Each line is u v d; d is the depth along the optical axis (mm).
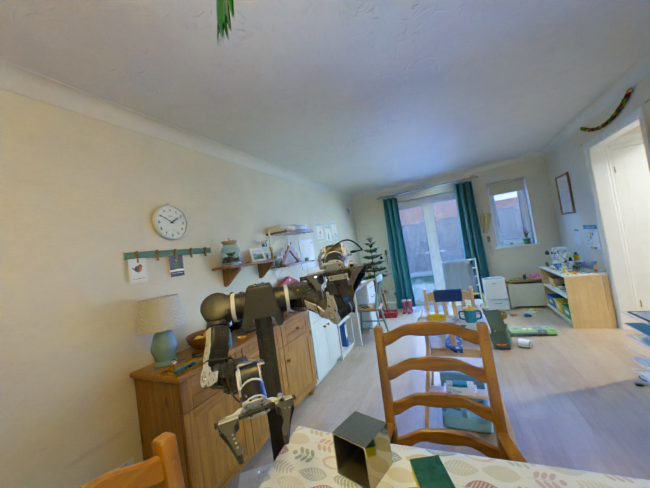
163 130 1938
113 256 1559
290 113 2016
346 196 5379
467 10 1309
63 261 1357
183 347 1857
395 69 1680
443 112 2375
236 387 718
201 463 1417
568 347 2707
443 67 1731
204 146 2268
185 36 1222
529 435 1670
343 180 4244
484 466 620
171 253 1867
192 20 1149
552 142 3783
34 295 1246
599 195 2979
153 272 1751
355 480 630
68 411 1290
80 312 1387
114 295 1534
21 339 1190
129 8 1059
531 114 2711
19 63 1235
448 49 1568
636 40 1747
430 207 5116
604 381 2088
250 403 597
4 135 1237
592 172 3004
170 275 1851
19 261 1220
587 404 1865
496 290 4190
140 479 492
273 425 961
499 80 1985
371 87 1835
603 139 2716
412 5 1235
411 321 4304
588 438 1584
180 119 1881
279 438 954
